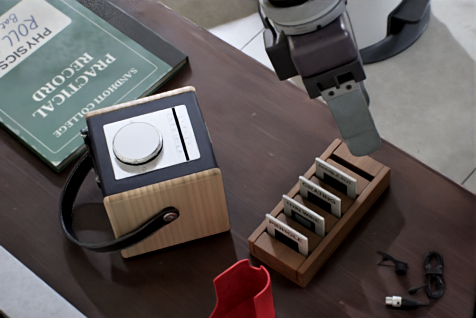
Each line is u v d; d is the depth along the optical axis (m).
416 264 1.064
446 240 1.077
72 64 1.248
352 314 1.038
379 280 1.057
